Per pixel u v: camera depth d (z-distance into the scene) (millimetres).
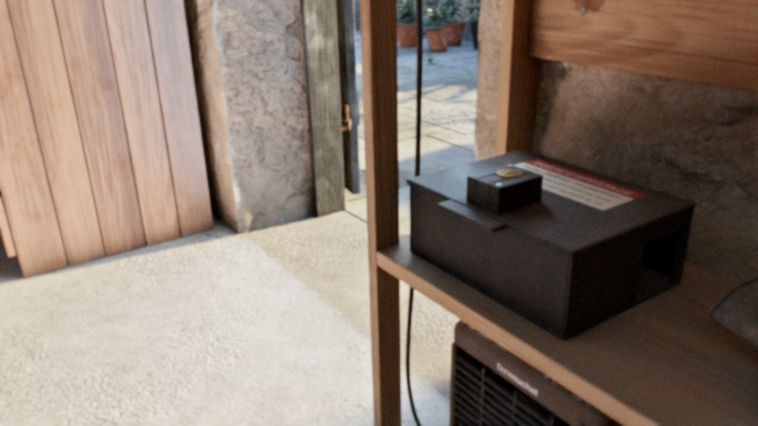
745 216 642
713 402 492
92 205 1738
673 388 509
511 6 760
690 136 664
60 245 1723
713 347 559
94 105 1664
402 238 783
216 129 1864
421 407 1186
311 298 1565
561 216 603
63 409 1205
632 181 736
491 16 859
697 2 605
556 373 547
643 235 593
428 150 2676
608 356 550
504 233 604
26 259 1685
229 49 1743
